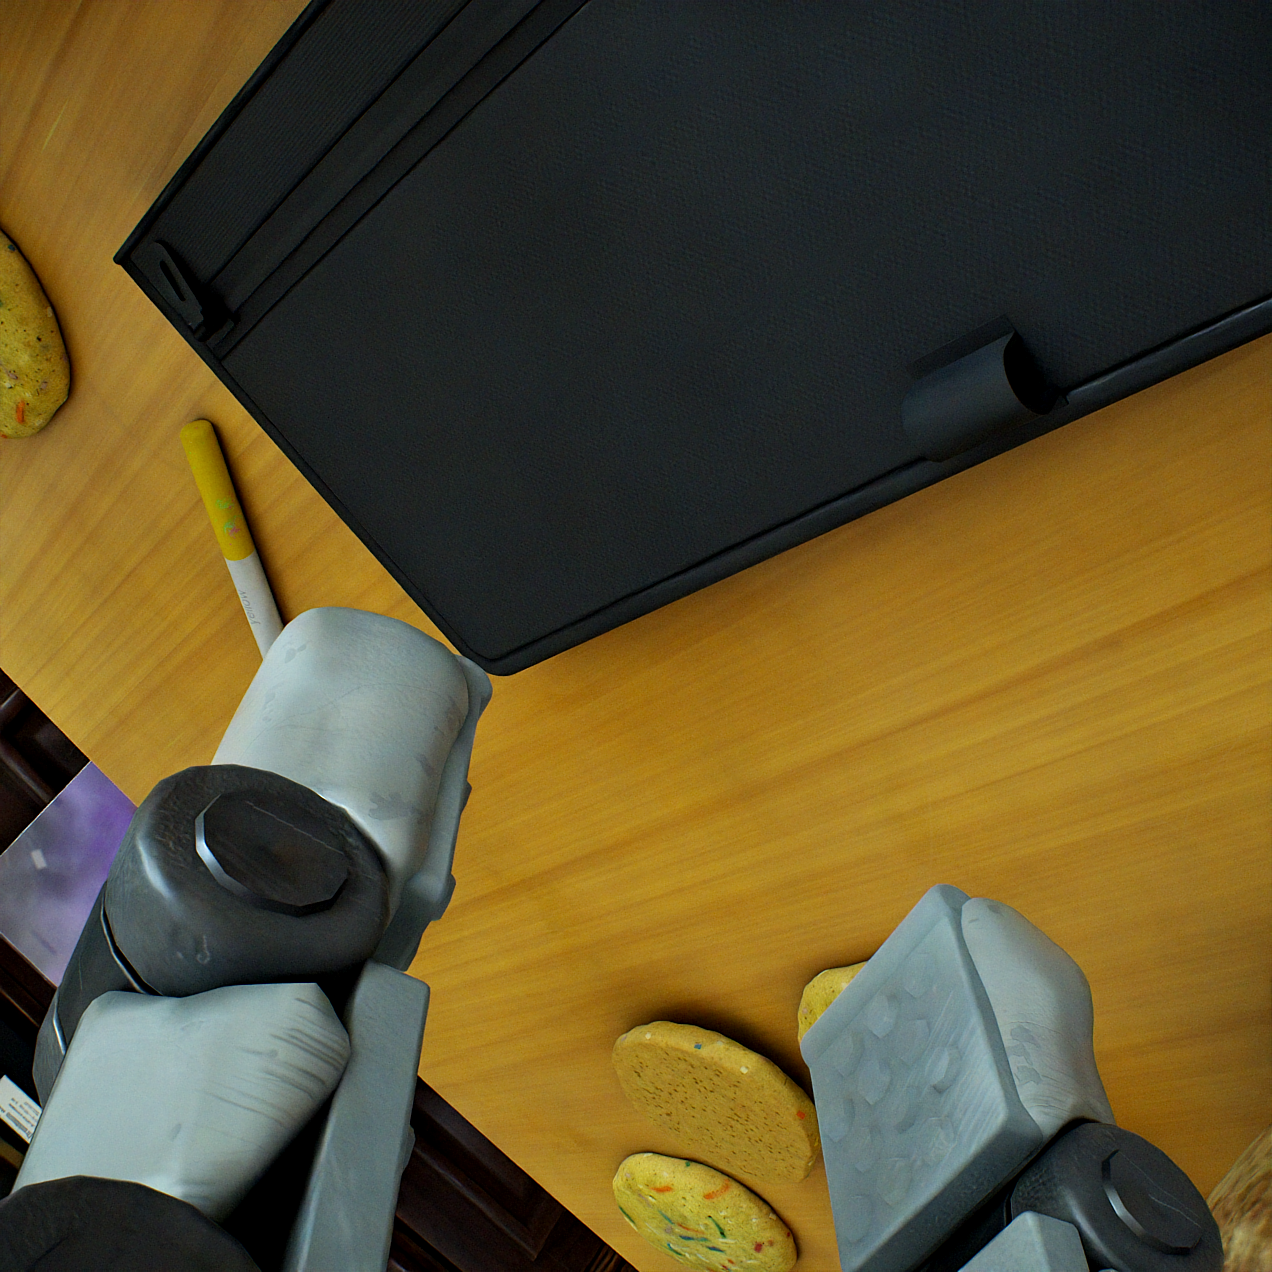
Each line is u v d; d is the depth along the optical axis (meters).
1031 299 0.212
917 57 0.196
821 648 0.308
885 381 0.234
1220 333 0.200
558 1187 0.572
